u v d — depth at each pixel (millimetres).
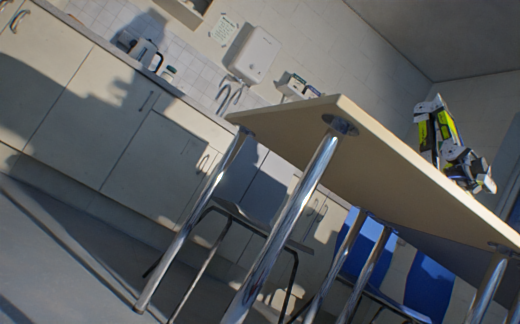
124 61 2325
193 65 3073
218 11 3132
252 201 1890
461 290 2571
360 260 2144
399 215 1383
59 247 1506
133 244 2289
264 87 3309
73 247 1603
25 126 2179
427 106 1476
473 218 974
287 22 3355
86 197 2371
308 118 941
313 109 867
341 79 3579
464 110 3417
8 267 1100
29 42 2165
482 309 1027
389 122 3800
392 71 3782
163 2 2843
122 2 2861
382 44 3723
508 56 3087
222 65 3167
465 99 3479
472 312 1033
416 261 2273
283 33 3347
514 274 1283
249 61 3044
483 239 1099
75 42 2248
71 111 2259
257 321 2157
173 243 1339
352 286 1805
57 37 2214
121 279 1550
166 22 2990
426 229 1361
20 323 868
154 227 2528
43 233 1562
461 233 1164
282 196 1973
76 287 1229
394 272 3098
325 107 819
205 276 2568
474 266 1506
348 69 3601
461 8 2896
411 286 2242
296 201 813
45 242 1472
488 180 1200
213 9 3117
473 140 3158
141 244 2416
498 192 2945
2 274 1040
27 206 1811
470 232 1103
